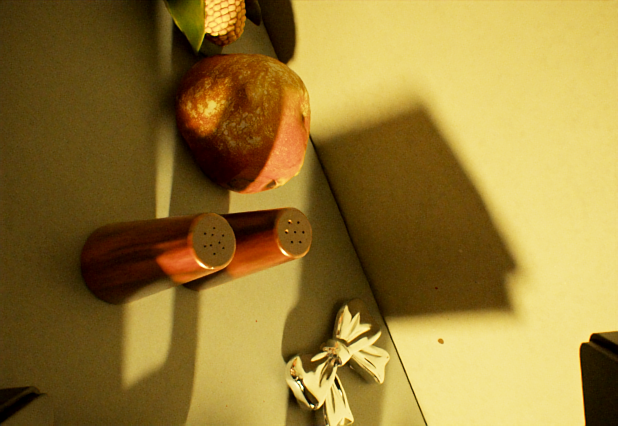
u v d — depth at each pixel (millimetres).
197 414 426
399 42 475
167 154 445
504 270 493
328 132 544
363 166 535
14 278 360
